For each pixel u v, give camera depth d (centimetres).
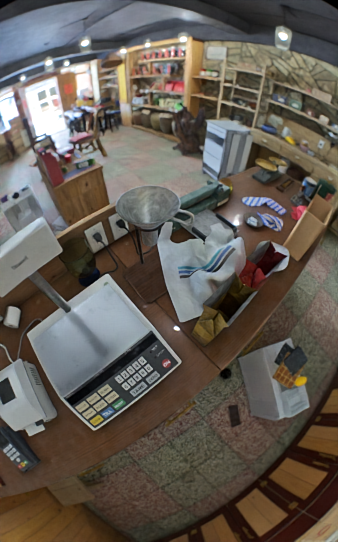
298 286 169.7
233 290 48.2
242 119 220.1
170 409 45.8
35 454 32.7
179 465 92.8
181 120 270.4
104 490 76.2
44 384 46.8
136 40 198.3
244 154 207.1
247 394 120.8
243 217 82.6
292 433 98.8
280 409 81.4
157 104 314.4
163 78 243.6
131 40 202.5
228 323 38.1
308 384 119.7
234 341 56.3
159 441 103.4
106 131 411.9
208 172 254.9
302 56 81.9
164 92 269.5
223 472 87.6
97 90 389.7
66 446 37.0
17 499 27.6
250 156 251.5
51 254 33.7
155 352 47.7
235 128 184.7
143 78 295.7
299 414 106.9
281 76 132.6
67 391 37.3
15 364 38.7
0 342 52.0
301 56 83.7
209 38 135.0
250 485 77.2
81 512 52.8
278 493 48.4
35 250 30.2
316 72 89.9
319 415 89.5
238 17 63.4
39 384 44.0
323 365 126.7
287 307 158.0
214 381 127.3
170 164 286.4
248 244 77.0
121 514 62.8
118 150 325.2
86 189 156.6
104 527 47.6
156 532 51.8
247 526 32.8
